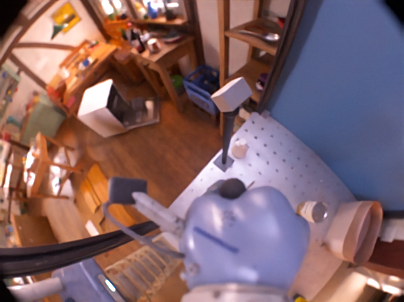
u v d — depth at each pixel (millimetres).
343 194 437
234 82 149
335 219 399
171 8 748
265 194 72
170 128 1594
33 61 711
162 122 1628
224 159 456
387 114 135
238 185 88
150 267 622
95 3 835
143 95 1791
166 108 1679
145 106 1664
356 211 304
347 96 224
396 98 88
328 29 136
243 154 476
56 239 1312
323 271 353
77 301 137
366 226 294
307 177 482
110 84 1180
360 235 303
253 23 437
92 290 159
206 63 1148
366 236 265
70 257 100
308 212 369
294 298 323
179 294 1077
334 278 869
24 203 1502
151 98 1674
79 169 1516
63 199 1498
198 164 1451
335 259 358
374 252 222
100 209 1404
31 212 1506
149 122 1587
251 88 689
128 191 77
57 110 1673
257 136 546
